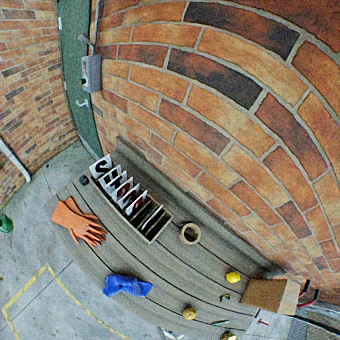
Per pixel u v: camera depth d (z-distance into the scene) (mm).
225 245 529
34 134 854
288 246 282
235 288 389
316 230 158
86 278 756
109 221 472
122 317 584
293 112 126
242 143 252
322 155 106
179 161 443
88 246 384
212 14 75
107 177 423
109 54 284
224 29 96
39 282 413
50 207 401
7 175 591
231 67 158
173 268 425
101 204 502
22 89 356
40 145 1035
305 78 63
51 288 460
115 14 123
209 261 469
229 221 461
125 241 445
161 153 482
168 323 250
